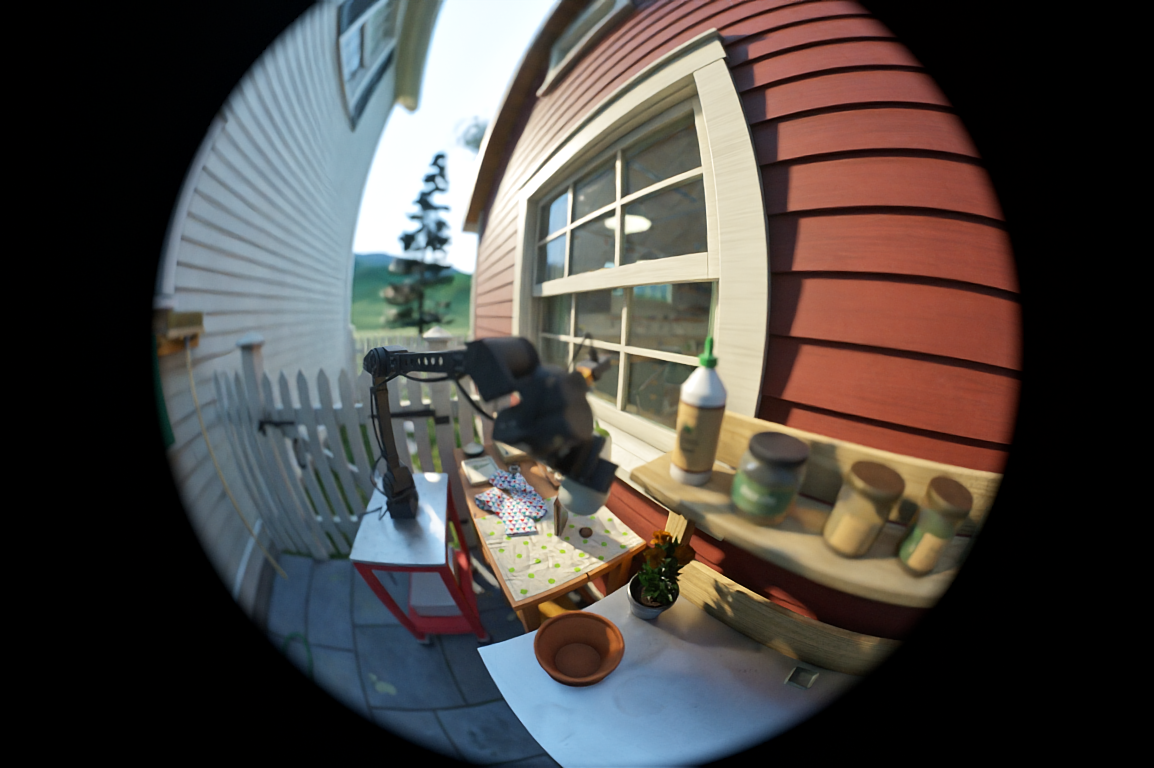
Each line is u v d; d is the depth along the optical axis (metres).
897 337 0.171
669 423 1.403
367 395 0.799
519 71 1.234
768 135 0.287
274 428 0.501
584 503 0.303
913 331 0.148
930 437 0.108
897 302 0.169
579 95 0.780
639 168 1.794
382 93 1.547
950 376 0.089
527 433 0.247
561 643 0.233
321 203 1.298
